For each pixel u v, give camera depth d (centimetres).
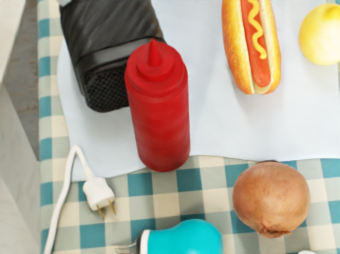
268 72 83.9
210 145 85.4
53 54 89.9
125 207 82.2
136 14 80.9
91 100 82.6
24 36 194.5
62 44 90.3
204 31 91.6
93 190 81.0
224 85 88.6
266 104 87.8
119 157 84.4
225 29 87.6
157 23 81.8
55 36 90.9
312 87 88.9
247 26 86.3
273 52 85.4
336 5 85.3
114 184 83.2
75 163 83.8
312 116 87.3
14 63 191.1
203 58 90.1
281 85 88.9
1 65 92.6
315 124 86.9
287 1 93.8
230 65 86.2
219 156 85.0
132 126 86.1
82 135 85.4
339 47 85.2
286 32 92.0
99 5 81.2
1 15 95.6
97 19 80.6
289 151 85.3
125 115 86.7
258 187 75.8
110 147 85.0
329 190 83.7
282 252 80.6
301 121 87.0
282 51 90.9
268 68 84.2
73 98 87.3
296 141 85.9
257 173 76.7
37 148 181.6
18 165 123.5
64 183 81.5
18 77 189.5
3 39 94.1
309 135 86.3
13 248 145.2
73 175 83.3
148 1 82.8
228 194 83.1
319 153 85.3
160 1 93.2
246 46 85.3
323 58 86.3
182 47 90.6
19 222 132.0
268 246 80.8
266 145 85.6
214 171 84.2
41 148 85.1
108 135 85.6
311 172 84.5
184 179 83.7
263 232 77.0
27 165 128.5
